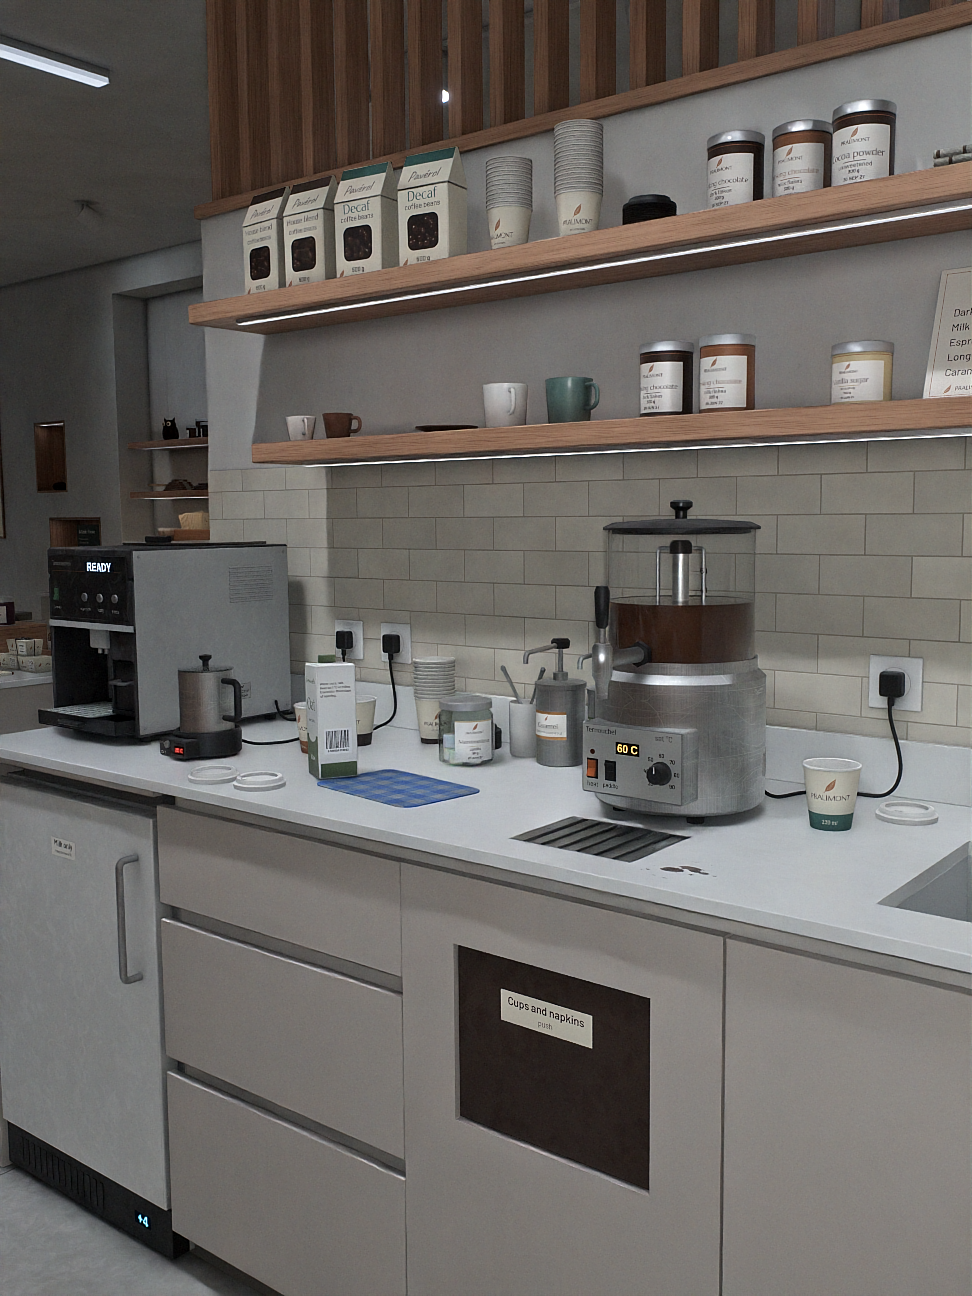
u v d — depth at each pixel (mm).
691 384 1970
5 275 8154
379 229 2330
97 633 2541
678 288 2094
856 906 1386
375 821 1792
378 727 2560
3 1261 2252
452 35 2383
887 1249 1338
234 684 2243
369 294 2259
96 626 2461
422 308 2417
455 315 2407
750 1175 1438
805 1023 1376
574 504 2263
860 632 1939
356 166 2522
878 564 1911
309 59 2631
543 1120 1639
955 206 1617
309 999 1909
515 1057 1660
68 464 8229
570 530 2274
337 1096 1887
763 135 1853
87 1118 2349
